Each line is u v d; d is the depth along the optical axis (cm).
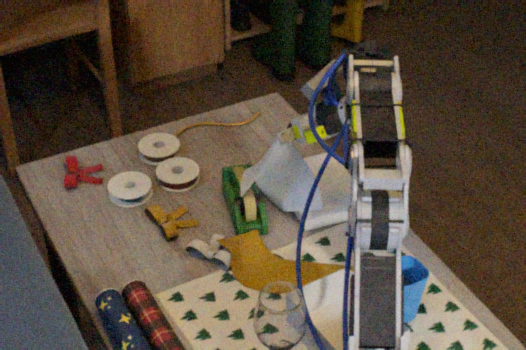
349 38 374.5
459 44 377.6
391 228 132.6
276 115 208.2
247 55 370.0
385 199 134.2
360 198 134.5
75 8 304.9
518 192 304.3
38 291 155.8
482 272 275.4
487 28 388.1
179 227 178.7
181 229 178.8
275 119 207.0
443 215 295.4
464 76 358.8
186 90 350.5
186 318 160.9
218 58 350.1
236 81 355.3
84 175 190.7
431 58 368.9
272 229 178.8
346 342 137.5
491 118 337.0
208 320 160.6
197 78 357.0
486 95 348.7
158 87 351.0
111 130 321.5
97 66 363.9
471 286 270.9
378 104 143.3
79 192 187.3
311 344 153.5
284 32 342.2
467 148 322.9
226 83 354.2
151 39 332.0
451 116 337.8
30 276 158.6
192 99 345.8
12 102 344.7
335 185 185.2
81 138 327.0
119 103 343.9
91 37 380.9
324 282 159.3
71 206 183.9
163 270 170.1
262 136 202.0
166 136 198.4
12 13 302.7
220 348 155.6
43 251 282.1
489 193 303.9
